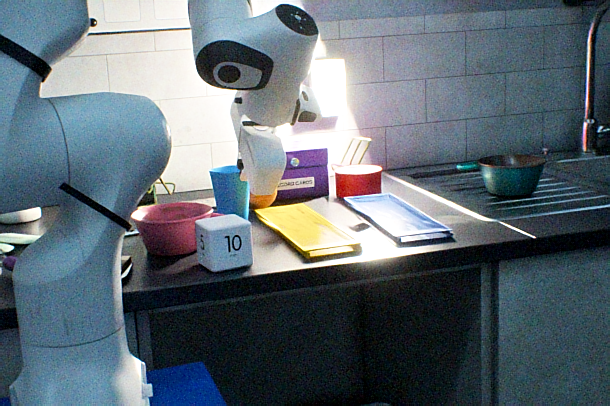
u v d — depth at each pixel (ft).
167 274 3.825
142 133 2.709
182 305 3.797
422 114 6.012
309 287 3.942
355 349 6.217
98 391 2.666
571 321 4.298
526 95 6.197
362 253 3.979
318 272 3.814
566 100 6.293
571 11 6.152
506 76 6.123
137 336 3.798
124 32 5.385
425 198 5.063
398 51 5.867
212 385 3.387
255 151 4.063
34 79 2.504
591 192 5.022
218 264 3.776
